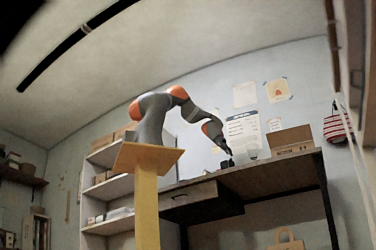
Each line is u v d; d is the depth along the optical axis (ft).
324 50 7.509
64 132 9.699
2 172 7.321
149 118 4.437
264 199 6.865
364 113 2.191
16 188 8.389
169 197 5.559
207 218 6.679
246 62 8.113
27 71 5.588
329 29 2.113
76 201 8.720
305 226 6.736
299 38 7.765
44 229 9.046
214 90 8.186
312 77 7.420
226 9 6.202
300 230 6.749
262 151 7.362
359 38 1.848
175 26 6.434
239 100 7.858
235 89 7.980
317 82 7.350
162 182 6.984
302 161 5.189
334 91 2.988
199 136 7.970
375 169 2.743
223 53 8.052
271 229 6.930
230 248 7.107
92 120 9.664
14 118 7.310
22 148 8.735
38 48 4.994
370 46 1.376
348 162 6.739
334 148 6.890
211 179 5.380
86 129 9.712
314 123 7.143
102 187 7.230
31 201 9.258
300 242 6.038
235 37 7.413
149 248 4.051
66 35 5.141
